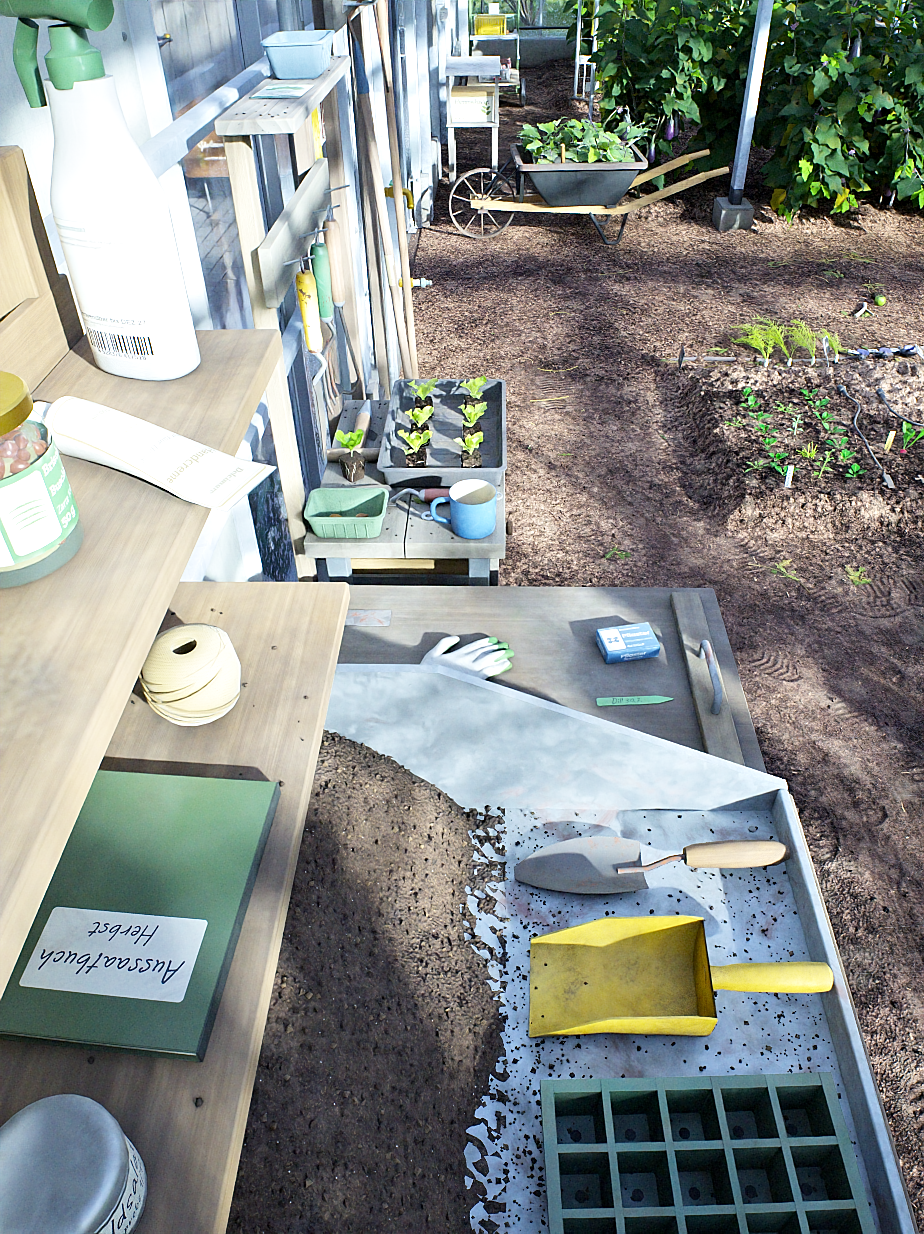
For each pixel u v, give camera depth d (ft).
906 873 6.419
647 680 4.555
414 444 5.678
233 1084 1.707
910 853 6.549
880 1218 2.384
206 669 2.331
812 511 9.742
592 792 3.460
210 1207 1.540
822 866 6.490
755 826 3.445
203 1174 1.582
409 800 3.256
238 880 2.012
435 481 5.591
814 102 16.786
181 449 1.771
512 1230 2.415
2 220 2.012
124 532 1.634
